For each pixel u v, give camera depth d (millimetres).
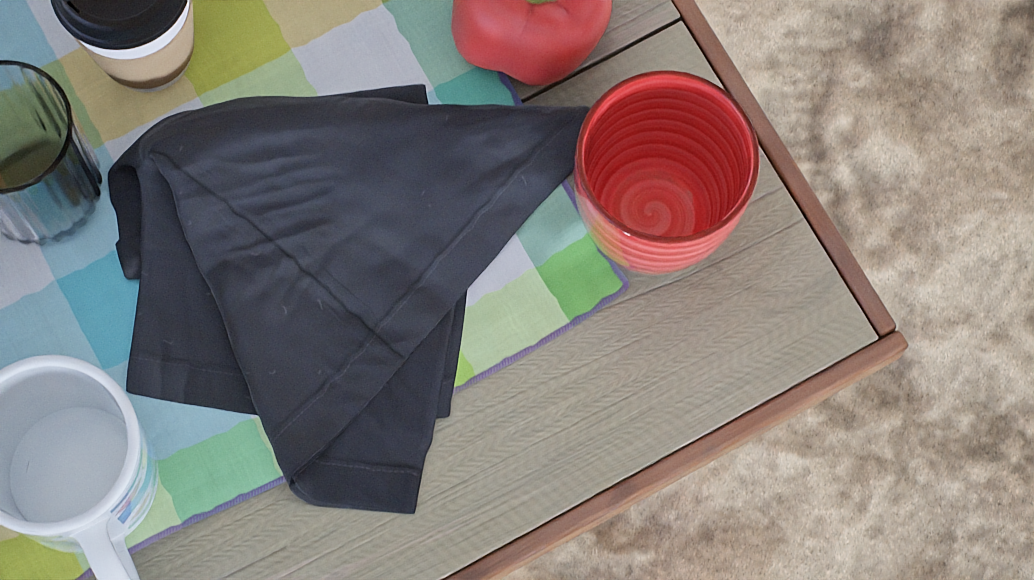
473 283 1120
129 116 1143
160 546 1086
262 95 1146
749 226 1129
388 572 1083
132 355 1101
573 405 1105
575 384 1107
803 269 1123
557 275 1121
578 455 1098
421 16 1157
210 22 1156
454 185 1111
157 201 1116
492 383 1108
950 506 1852
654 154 1121
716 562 1840
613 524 1845
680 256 1045
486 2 1084
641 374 1109
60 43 1153
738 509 1850
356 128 1109
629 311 1117
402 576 1083
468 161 1113
